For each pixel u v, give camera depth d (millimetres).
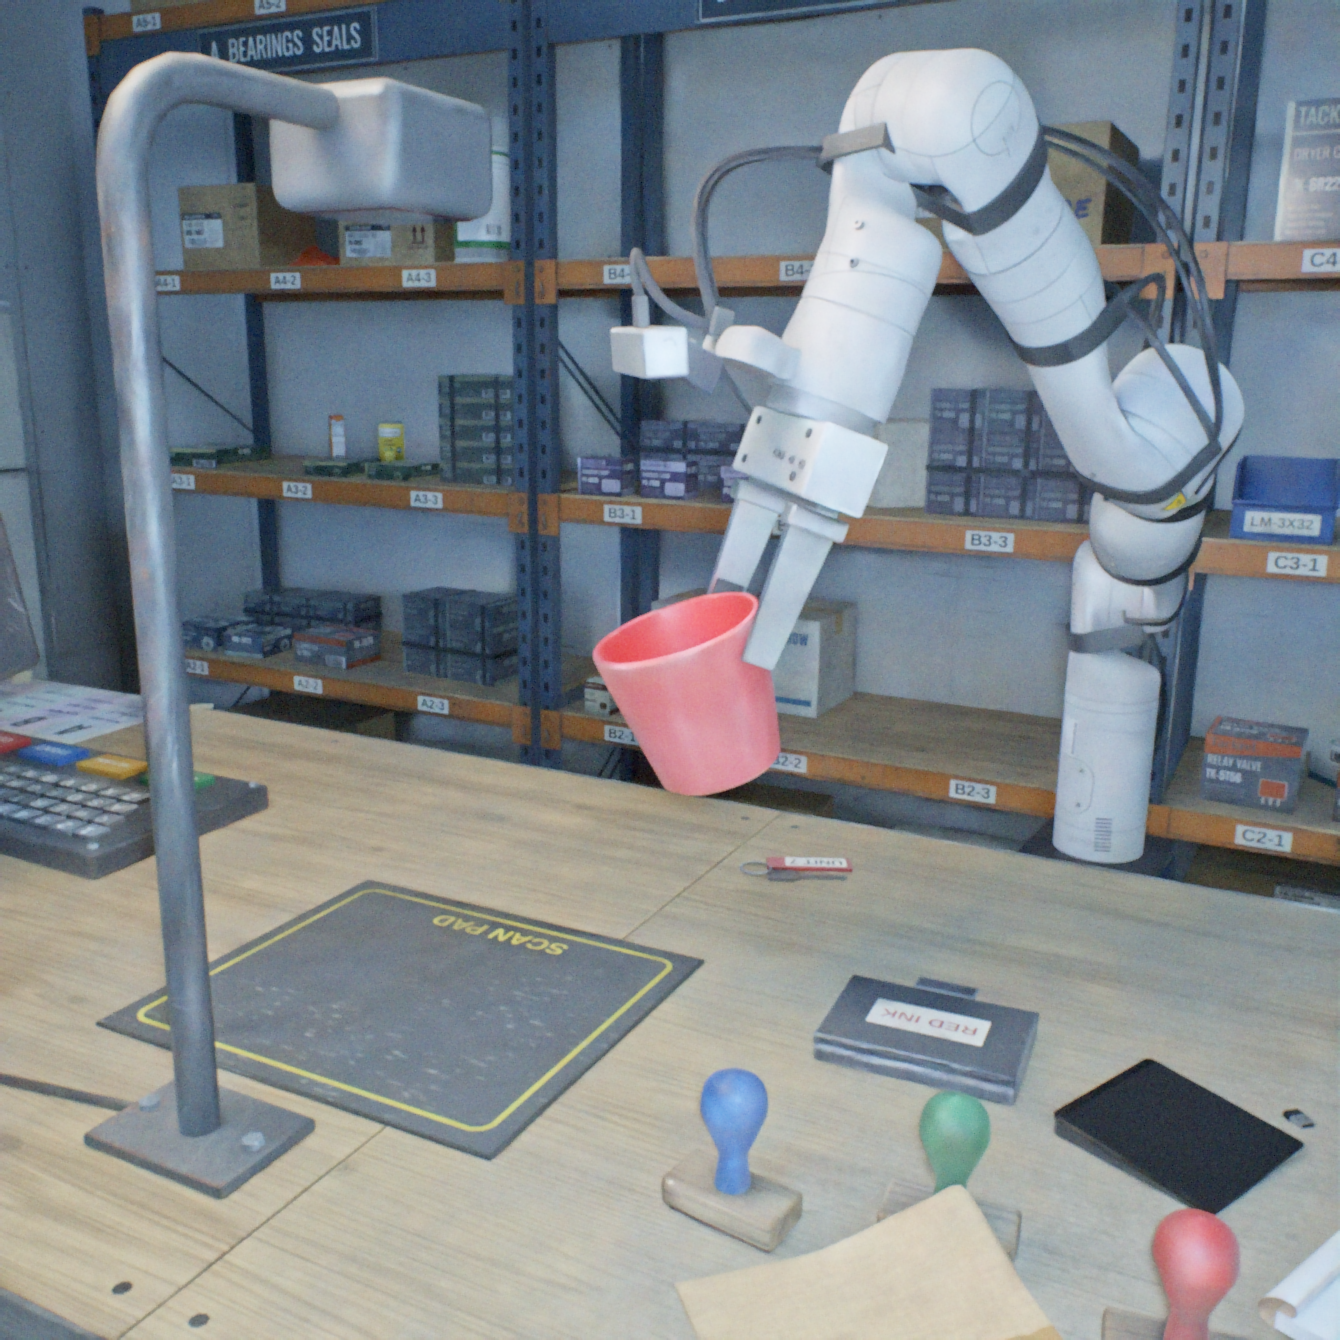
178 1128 695
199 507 3820
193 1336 559
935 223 2263
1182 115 1993
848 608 2812
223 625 3274
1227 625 2588
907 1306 574
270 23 2736
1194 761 2459
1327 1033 821
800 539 729
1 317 2945
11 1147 690
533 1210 644
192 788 652
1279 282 2374
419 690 2921
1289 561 2051
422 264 2689
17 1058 776
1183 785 2320
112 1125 697
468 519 3385
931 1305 574
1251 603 2560
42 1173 669
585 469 2637
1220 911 1000
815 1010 843
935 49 2623
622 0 2373
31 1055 780
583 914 983
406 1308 577
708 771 769
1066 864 1089
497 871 1062
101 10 2977
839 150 743
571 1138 703
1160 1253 521
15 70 3575
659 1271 602
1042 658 2771
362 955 905
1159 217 2037
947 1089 750
